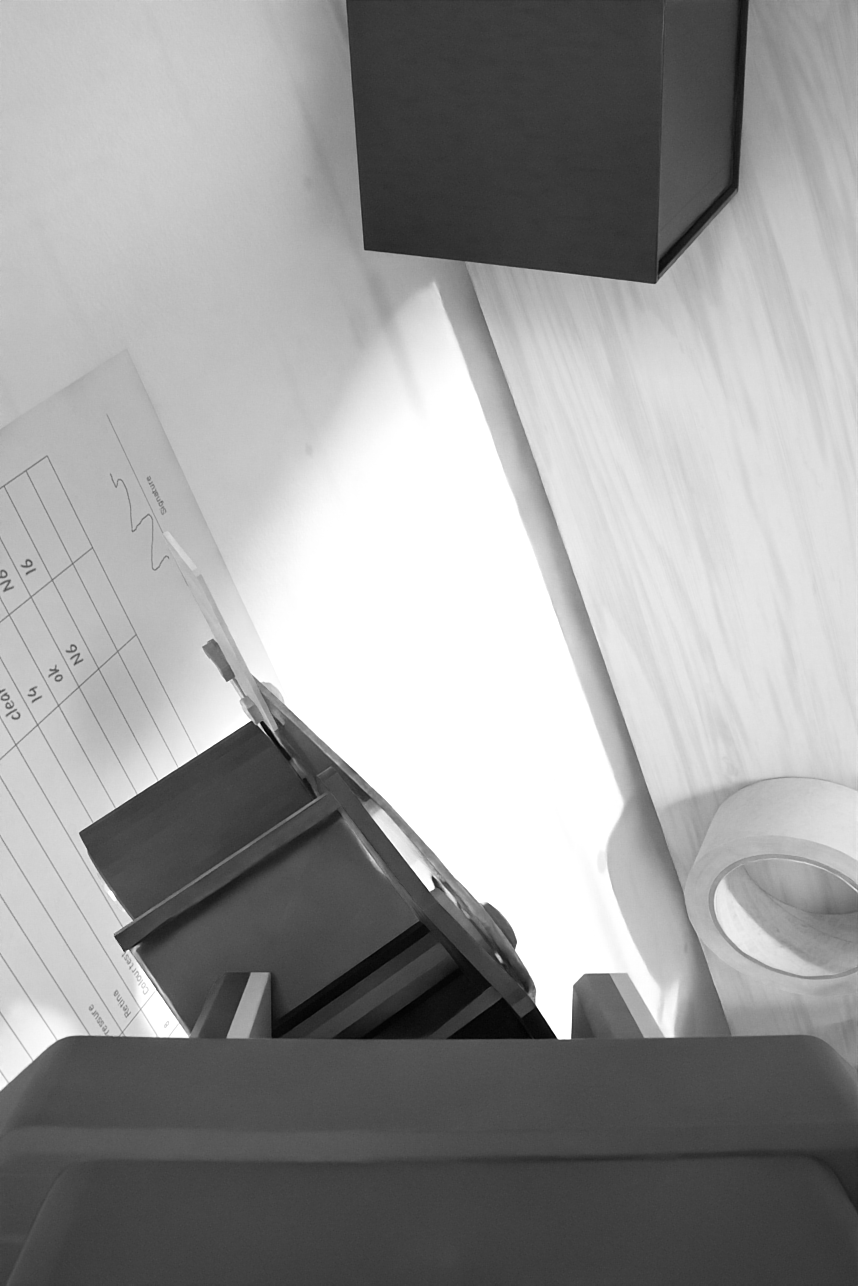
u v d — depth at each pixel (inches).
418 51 16.99
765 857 25.18
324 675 20.31
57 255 16.38
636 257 17.29
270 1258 4.68
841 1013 29.07
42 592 15.76
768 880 27.88
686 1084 5.86
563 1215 4.99
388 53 17.17
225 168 19.27
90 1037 6.19
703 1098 5.73
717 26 18.10
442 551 23.45
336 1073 5.92
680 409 23.06
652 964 29.45
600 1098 5.73
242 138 19.66
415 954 9.13
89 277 16.82
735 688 25.66
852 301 20.83
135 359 17.42
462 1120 5.52
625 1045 6.24
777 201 20.49
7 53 15.88
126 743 16.70
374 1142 5.39
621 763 28.88
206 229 18.82
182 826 12.74
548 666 26.41
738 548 24.03
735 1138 5.45
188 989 9.15
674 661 25.91
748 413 22.58
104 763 16.36
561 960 25.89
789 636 24.55
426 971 9.06
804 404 22.07
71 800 15.85
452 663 23.42
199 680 17.94
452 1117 5.55
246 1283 4.53
